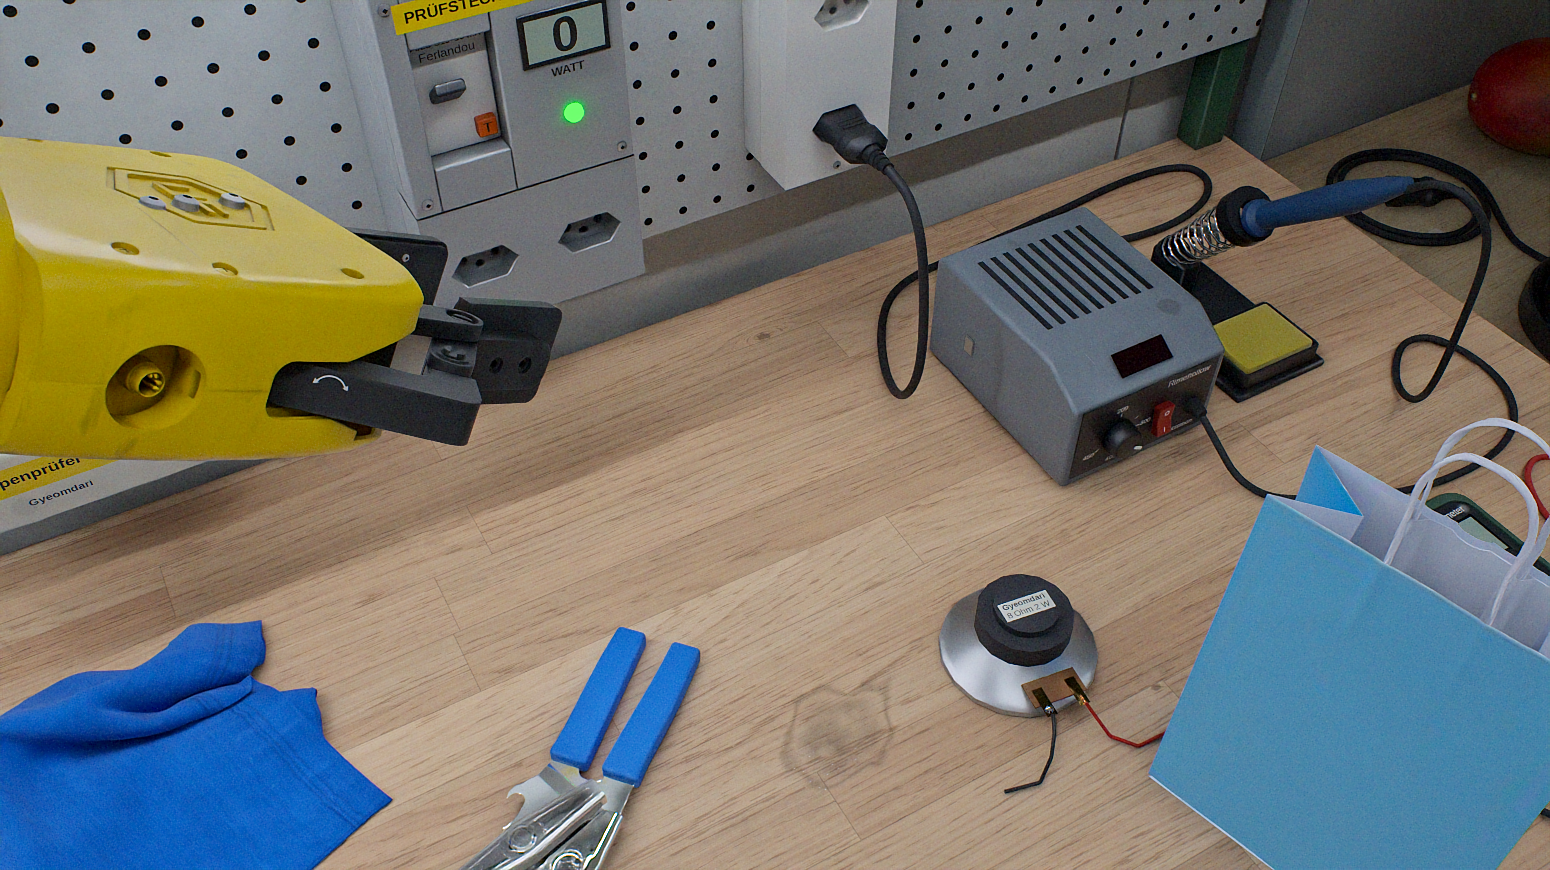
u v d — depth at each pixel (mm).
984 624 744
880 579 811
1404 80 1301
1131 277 873
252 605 797
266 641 779
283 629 784
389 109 636
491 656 772
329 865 683
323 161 732
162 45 652
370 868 681
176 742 711
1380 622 568
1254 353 921
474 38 643
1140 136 1153
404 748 730
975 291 864
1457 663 549
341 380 323
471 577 812
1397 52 1265
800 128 815
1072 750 730
